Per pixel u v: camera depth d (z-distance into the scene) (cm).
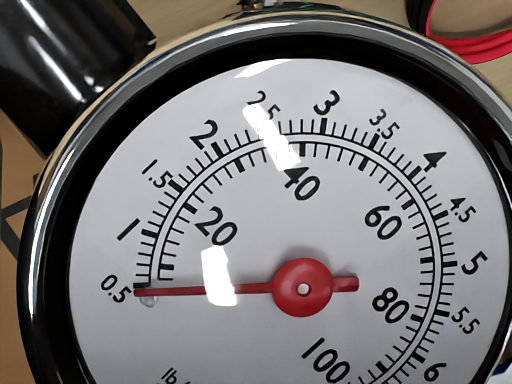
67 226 10.1
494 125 10.4
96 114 9.8
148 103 10.0
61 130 10.6
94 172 10.1
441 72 10.2
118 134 10.0
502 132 10.4
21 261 10.1
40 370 10.3
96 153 10.0
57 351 10.4
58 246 10.1
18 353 30.8
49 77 10.7
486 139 10.5
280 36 9.9
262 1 11.3
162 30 35.1
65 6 10.6
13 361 30.7
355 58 10.1
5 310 31.5
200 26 10.0
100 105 9.8
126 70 9.9
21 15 10.5
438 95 10.3
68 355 10.4
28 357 10.3
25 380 30.3
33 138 11.2
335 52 10.1
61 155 9.9
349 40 10.0
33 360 10.3
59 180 9.9
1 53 10.6
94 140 9.9
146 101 9.9
